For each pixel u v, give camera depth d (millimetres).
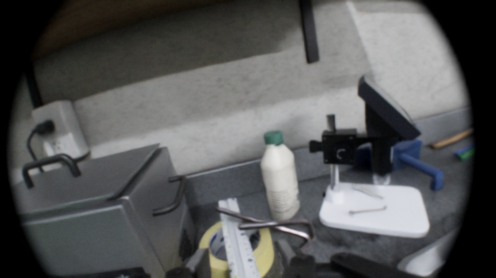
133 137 420
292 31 392
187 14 362
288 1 373
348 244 282
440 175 325
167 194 267
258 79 414
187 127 427
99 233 162
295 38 397
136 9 298
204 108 419
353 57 421
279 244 126
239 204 439
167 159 302
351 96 447
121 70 377
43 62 348
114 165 239
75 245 164
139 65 379
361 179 429
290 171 345
